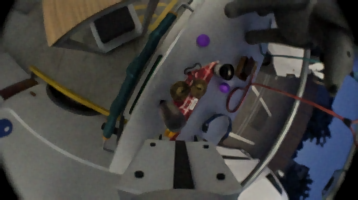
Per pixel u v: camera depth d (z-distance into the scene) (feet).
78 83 2.808
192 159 0.270
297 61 3.372
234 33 1.261
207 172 0.213
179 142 0.366
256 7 0.735
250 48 1.441
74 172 1.177
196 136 0.553
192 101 1.327
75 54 2.510
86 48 1.400
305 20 0.339
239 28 1.266
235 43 1.311
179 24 2.511
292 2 0.332
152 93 1.132
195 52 1.159
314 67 2.503
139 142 1.246
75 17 0.609
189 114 1.368
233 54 1.349
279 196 3.132
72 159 1.371
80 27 0.738
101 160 1.862
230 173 0.200
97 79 3.037
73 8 0.558
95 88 3.086
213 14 1.085
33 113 1.169
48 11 0.404
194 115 1.403
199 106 1.388
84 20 0.671
